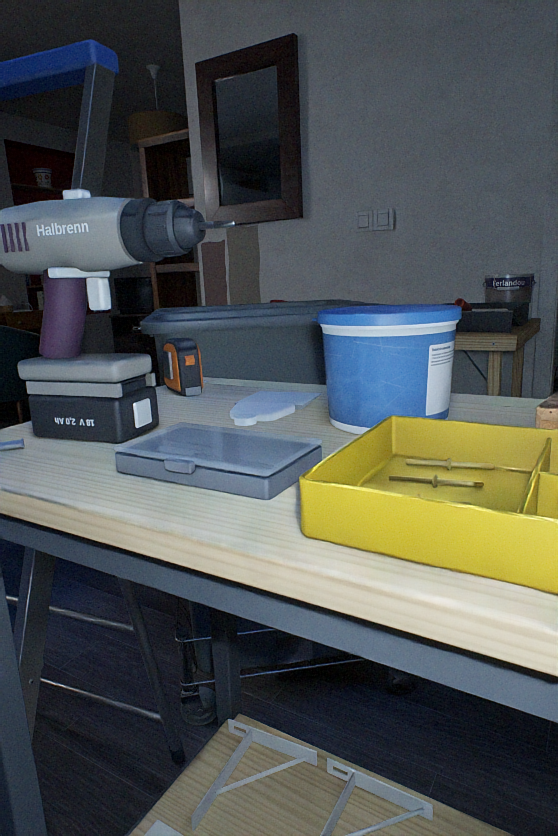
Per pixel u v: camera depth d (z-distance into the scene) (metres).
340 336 0.480
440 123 2.021
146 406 0.522
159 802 0.768
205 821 0.738
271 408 0.571
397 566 0.269
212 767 0.818
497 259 2.024
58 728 1.214
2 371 3.721
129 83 4.576
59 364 0.504
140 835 0.724
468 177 2.013
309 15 2.175
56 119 5.464
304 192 2.350
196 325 0.980
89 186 0.793
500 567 0.249
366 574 0.263
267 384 0.748
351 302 1.377
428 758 1.097
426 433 0.406
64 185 6.082
